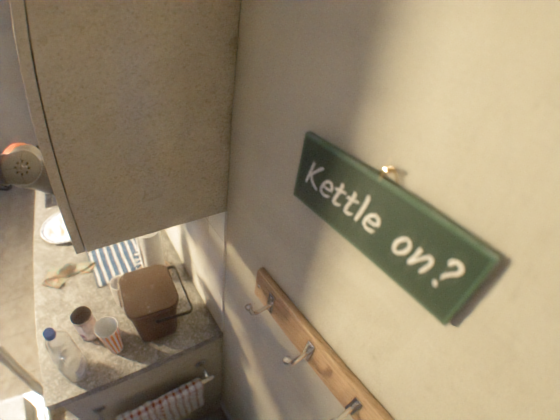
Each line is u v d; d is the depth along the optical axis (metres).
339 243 0.378
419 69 0.232
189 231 0.969
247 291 0.689
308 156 0.370
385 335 0.344
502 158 0.194
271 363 0.686
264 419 0.886
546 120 0.160
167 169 0.514
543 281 0.182
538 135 0.168
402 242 0.281
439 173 0.243
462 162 0.223
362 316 0.373
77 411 0.748
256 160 0.503
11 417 0.998
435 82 0.224
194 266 1.038
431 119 0.236
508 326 0.211
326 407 0.513
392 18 0.237
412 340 0.308
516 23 0.157
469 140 0.213
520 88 0.170
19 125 2.679
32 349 1.508
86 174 0.427
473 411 0.250
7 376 1.325
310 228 0.423
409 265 0.280
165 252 1.237
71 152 0.395
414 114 0.249
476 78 0.194
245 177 0.552
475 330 0.240
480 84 0.193
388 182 0.281
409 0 0.218
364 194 0.309
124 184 0.478
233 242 0.683
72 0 0.290
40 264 1.056
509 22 0.161
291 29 0.349
